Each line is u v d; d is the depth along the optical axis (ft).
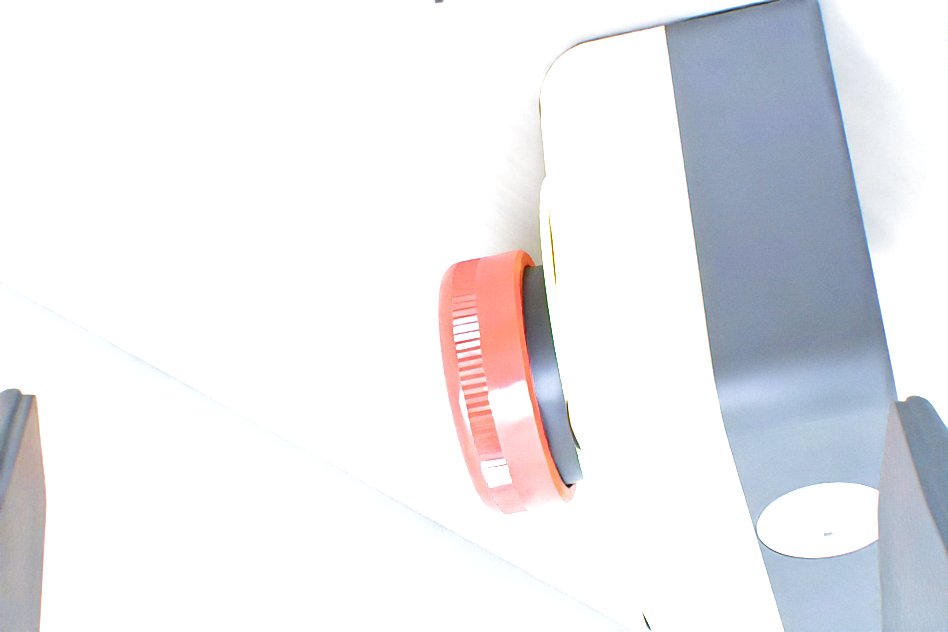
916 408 0.583
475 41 1.113
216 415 1.396
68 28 1.090
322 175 1.185
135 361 1.359
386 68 1.125
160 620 1.272
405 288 1.265
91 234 1.212
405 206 1.209
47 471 1.256
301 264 1.242
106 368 1.336
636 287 1.002
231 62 1.115
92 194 1.186
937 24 1.123
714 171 1.030
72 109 1.134
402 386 1.338
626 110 1.066
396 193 1.200
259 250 1.231
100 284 1.246
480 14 1.052
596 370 0.983
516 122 1.162
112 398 1.327
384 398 1.347
